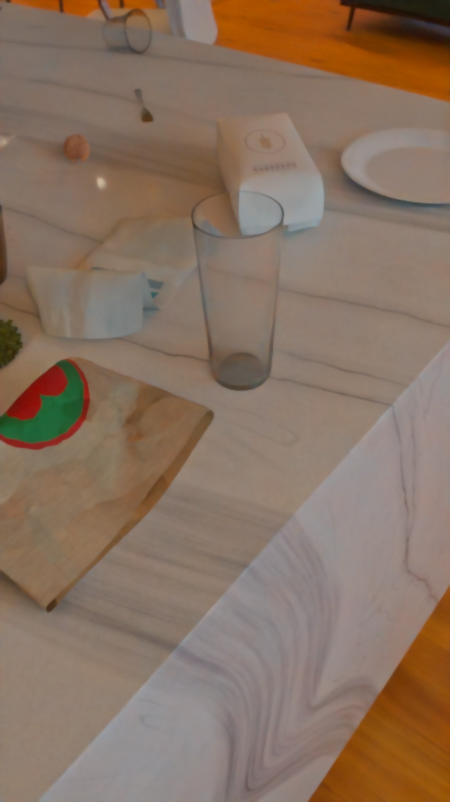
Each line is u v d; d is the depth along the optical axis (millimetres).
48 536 513
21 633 480
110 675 457
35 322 739
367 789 1202
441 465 892
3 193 956
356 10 4712
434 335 704
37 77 1300
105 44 1434
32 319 743
